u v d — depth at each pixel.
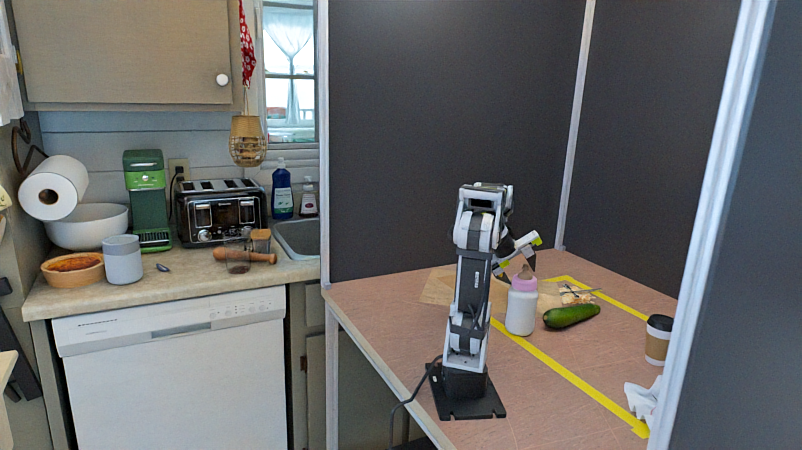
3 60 1.223
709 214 0.433
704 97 1.353
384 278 1.554
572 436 0.899
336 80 1.341
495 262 1.176
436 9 1.416
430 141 1.523
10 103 1.277
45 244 1.566
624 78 1.569
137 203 1.668
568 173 1.793
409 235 1.581
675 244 1.470
